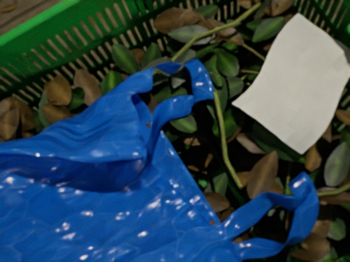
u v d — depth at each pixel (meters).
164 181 0.414
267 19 0.461
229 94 0.481
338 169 0.394
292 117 0.409
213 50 0.473
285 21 0.473
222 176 0.491
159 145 0.431
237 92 0.480
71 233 0.366
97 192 0.404
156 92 0.464
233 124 0.440
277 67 0.433
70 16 0.424
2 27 0.794
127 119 0.394
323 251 0.376
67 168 0.397
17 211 0.358
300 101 0.412
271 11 0.468
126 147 0.356
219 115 0.422
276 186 0.432
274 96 0.415
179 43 0.467
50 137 0.369
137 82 0.424
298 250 0.394
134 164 0.404
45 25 0.417
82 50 0.495
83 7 0.421
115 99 0.423
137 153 0.354
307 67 0.427
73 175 0.404
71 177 0.403
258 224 0.490
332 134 0.494
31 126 0.483
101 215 0.389
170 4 0.495
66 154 0.349
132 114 0.399
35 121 0.497
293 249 0.395
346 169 0.390
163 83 0.462
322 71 0.416
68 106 0.464
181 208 0.402
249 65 0.492
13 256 0.325
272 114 0.410
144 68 0.453
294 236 0.373
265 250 0.378
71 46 0.478
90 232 0.373
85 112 0.437
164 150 0.429
